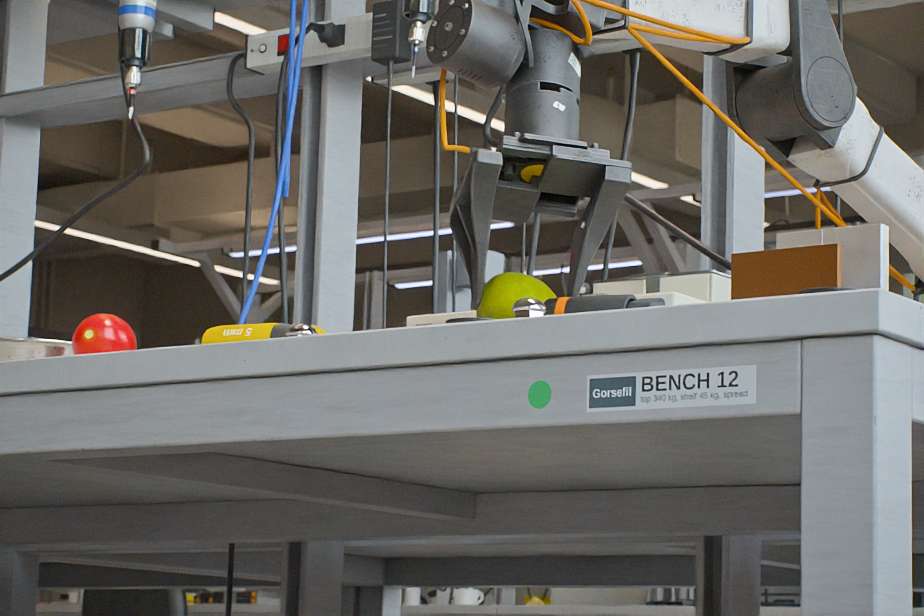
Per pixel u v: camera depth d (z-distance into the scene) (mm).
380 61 2729
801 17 1870
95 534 2904
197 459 2196
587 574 3610
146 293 15687
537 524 2513
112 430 1749
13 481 2610
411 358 1582
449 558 3771
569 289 1727
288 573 2787
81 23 3707
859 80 11927
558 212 1751
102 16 3529
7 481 2612
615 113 11730
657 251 7242
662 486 2419
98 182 14044
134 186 13857
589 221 1697
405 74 2903
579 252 1713
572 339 1506
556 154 1669
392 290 14429
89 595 6659
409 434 1588
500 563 3710
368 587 3859
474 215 1685
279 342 1655
